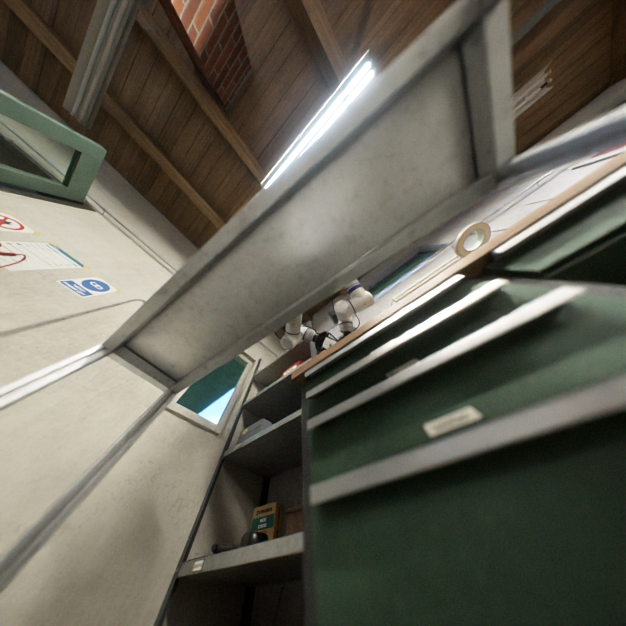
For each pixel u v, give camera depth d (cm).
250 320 48.4
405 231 34.9
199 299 45.2
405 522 20.3
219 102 173.0
